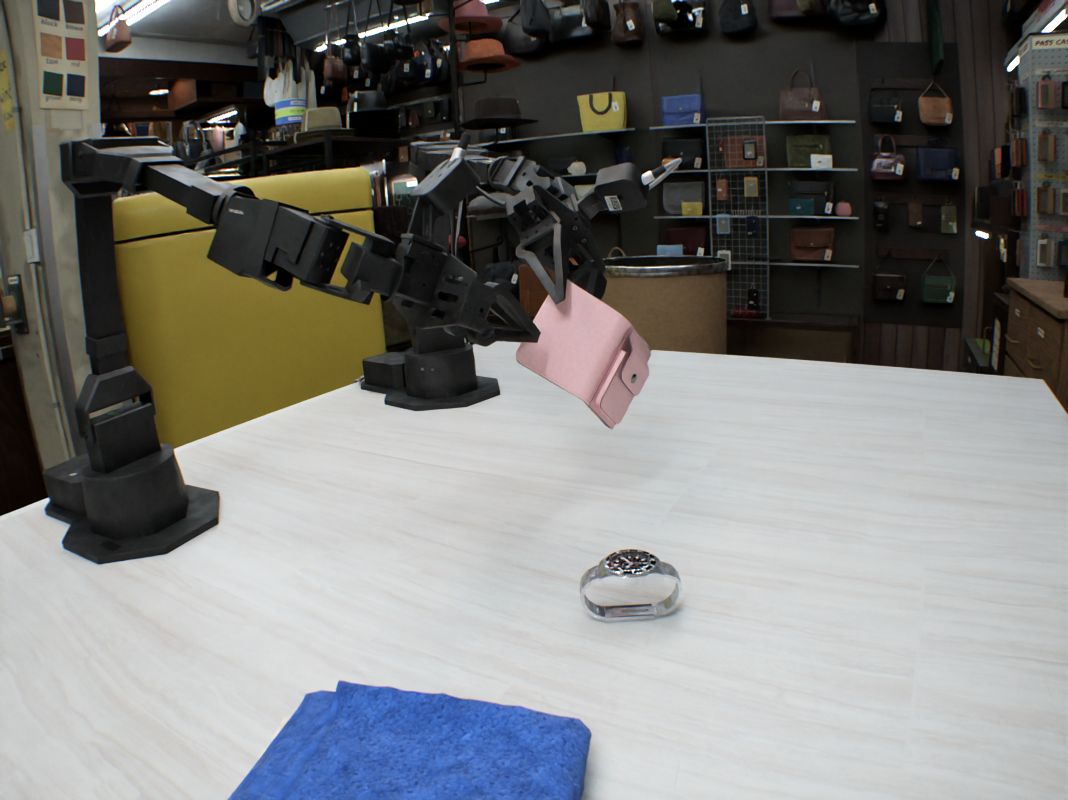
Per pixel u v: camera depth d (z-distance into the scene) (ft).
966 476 2.352
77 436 4.929
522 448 3.056
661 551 2.067
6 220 4.845
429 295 1.828
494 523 2.333
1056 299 5.349
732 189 12.625
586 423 3.351
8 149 4.552
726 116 12.274
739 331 13.277
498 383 4.215
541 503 2.474
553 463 2.856
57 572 1.948
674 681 1.457
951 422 2.965
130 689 1.396
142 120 16.155
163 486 2.262
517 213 2.194
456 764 1.114
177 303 5.973
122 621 1.695
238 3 11.017
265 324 6.377
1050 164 6.979
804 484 2.459
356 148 9.705
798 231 11.717
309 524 2.372
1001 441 2.655
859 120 11.107
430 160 3.194
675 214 12.735
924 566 1.787
